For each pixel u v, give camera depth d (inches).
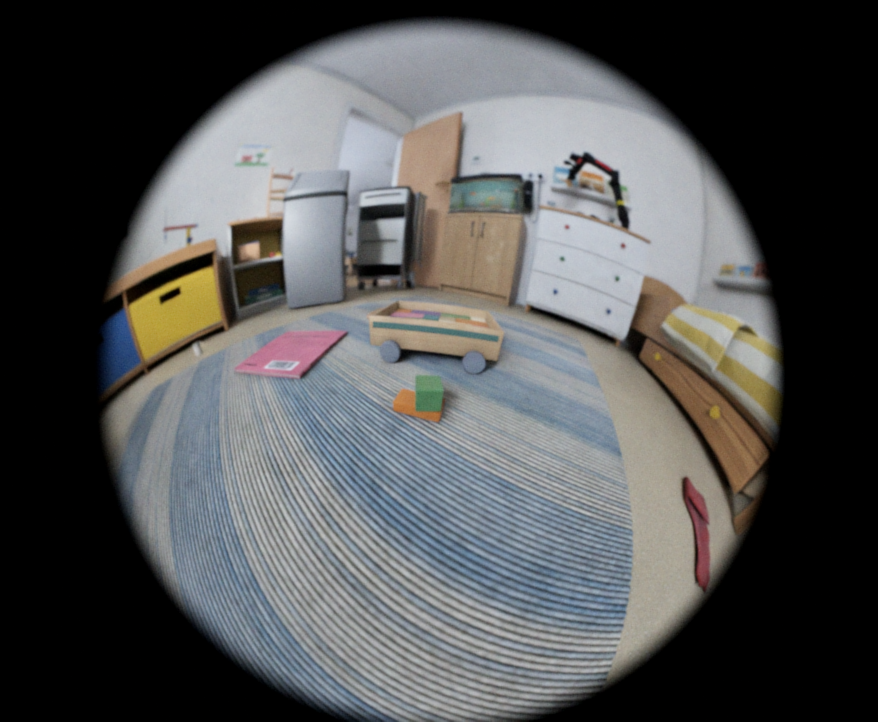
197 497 2.30
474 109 26.28
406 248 52.40
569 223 29.52
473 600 2.92
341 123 21.47
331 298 33.63
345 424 8.50
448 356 16.29
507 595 2.95
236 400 7.91
